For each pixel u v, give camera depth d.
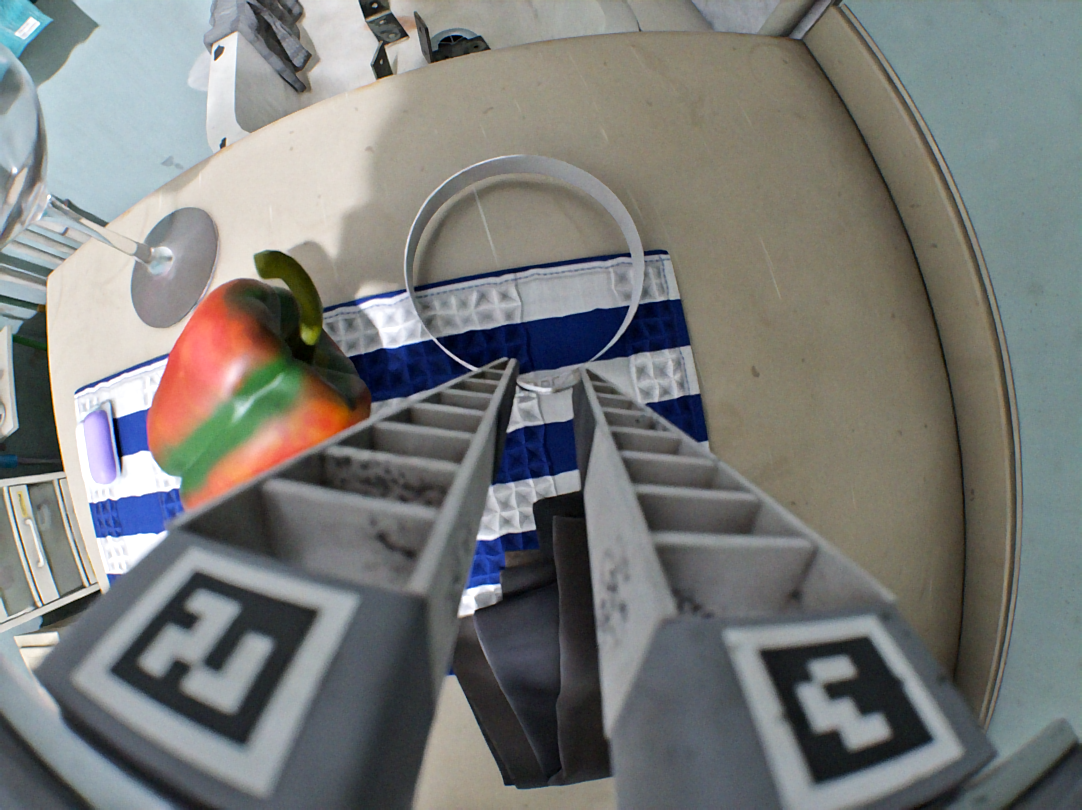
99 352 0.170
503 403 0.091
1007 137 0.111
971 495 0.201
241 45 0.261
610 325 0.189
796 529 0.050
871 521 0.202
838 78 0.198
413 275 0.186
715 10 0.271
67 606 0.689
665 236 0.195
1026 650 0.146
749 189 0.199
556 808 0.186
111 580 0.165
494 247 0.189
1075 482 0.119
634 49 0.197
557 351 0.187
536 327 0.187
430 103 0.187
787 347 0.199
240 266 0.179
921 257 0.202
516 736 0.181
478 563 0.183
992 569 0.181
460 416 0.081
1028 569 0.156
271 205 0.181
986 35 0.085
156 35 0.337
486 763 0.183
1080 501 0.114
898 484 0.204
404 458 0.058
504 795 0.184
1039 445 0.148
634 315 0.190
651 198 0.195
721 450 0.195
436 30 0.437
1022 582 0.160
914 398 0.206
